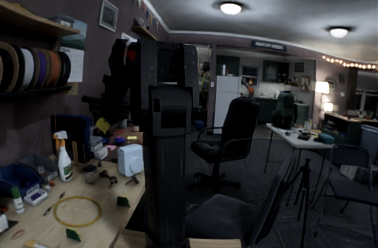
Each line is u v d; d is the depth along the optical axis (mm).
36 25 637
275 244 1324
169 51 280
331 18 2130
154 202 278
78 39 1221
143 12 2593
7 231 418
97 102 532
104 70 1727
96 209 619
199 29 4289
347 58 4120
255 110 2132
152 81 254
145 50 247
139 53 250
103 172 862
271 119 2553
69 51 1143
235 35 4417
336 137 2895
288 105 2377
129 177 899
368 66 4086
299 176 2625
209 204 1264
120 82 493
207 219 1096
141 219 1021
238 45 4470
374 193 1924
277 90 6583
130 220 1278
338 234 1312
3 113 650
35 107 880
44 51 691
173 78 298
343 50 3554
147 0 2557
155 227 285
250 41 4421
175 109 270
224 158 2080
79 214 567
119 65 469
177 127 279
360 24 2147
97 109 522
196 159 3313
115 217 595
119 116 570
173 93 271
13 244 385
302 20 2558
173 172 283
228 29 4059
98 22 1455
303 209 1780
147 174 293
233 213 1167
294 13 2371
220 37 4477
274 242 1352
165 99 263
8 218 459
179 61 301
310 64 4640
